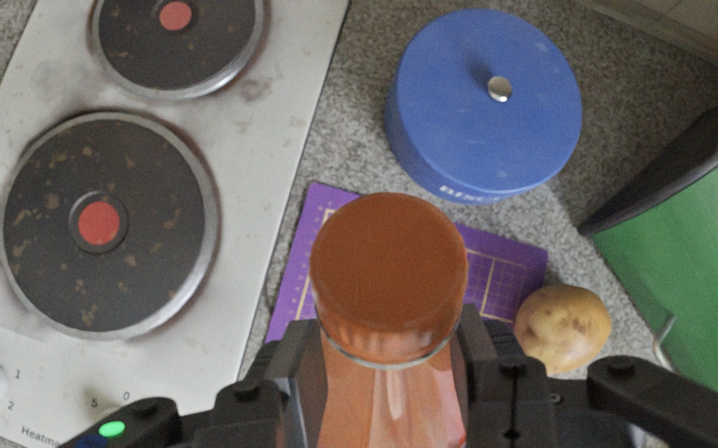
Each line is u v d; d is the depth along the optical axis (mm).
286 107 490
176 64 476
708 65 563
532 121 448
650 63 552
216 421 92
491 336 128
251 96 487
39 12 475
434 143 436
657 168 484
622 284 510
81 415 430
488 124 442
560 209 513
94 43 473
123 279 444
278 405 96
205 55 480
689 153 443
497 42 455
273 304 470
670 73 553
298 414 111
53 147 452
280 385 110
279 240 478
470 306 137
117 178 455
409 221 112
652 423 78
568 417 91
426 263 108
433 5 529
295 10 505
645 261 459
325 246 110
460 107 442
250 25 489
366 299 105
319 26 505
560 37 541
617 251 481
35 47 470
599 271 509
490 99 446
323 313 111
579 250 510
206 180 469
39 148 450
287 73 495
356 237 111
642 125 539
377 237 111
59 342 437
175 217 457
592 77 539
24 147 456
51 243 440
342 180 492
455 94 443
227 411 96
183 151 469
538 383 92
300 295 470
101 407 433
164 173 461
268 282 472
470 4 534
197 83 476
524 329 449
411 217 112
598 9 551
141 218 453
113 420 95
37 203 444
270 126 486
